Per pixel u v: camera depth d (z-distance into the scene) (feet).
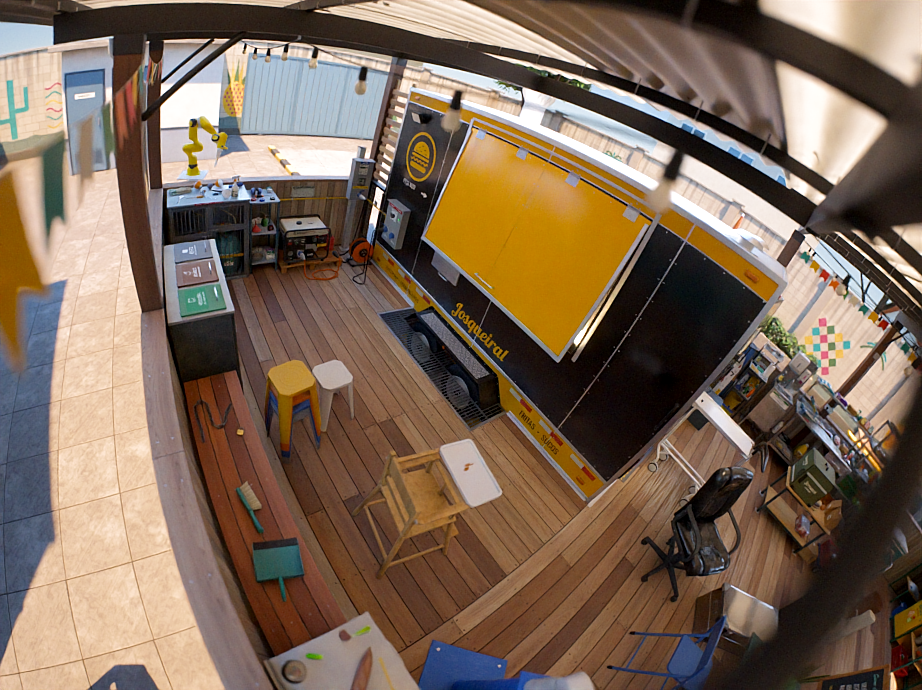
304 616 4.560
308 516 7.219
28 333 7.387
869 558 0.185
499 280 9.903
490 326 11.361
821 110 1.478
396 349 12.256
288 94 28.193
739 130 3.522
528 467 9.973
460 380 12.206
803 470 9.163
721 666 0.233
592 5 1.536
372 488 8.237
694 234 6.153
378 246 15.741
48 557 4.059
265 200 11.750
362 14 5.702
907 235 2.104
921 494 0.168
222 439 6.439
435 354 12.880
